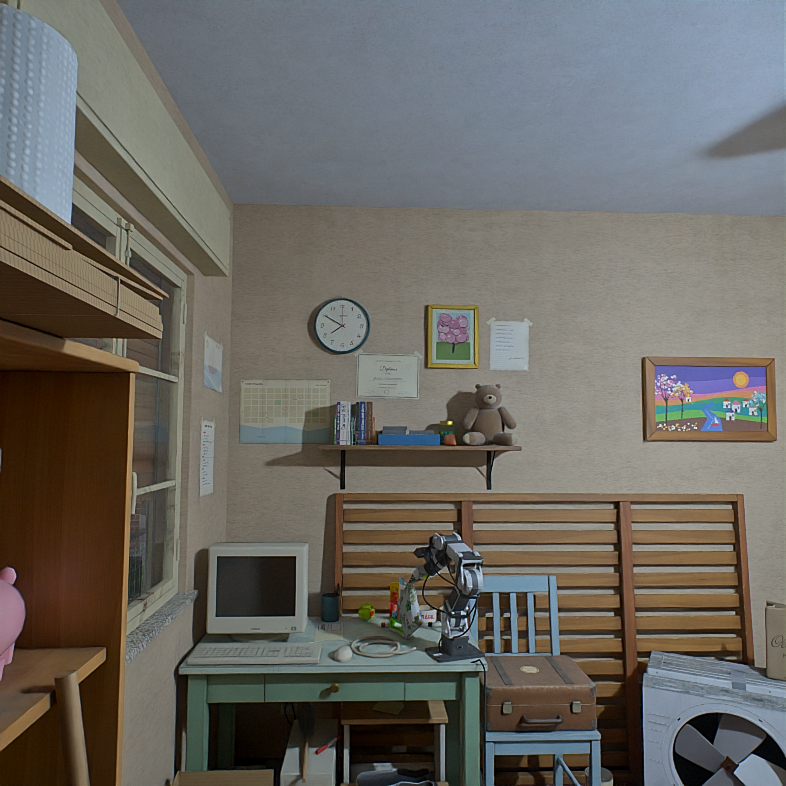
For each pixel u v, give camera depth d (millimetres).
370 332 2871
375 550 2805
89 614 821
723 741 2343
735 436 2881
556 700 2210
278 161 2434
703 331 2941
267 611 2237
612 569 2846
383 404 2851
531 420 2876
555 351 2903
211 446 2511
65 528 827
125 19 1591
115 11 1528
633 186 2656
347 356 2859
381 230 2905
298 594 2246
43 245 414
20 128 721
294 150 2339
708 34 1647
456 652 2132
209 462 2481
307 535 2797
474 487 2844
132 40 1639
